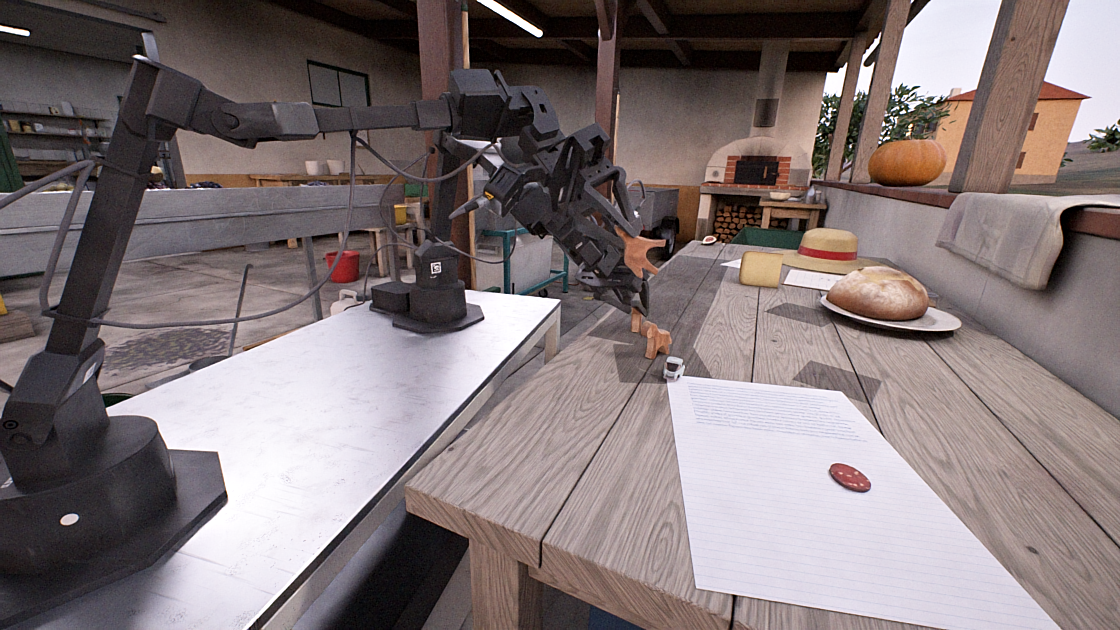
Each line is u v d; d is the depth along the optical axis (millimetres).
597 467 423
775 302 994
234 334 1705
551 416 508
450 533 859
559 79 6771
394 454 533
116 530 386
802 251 1471
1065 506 392
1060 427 520
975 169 1246
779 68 4838
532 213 677
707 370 639
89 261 356
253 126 363
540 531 347
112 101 7981
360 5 5442
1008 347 768
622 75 6365
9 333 2398
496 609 445
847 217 2636
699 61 5808
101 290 369
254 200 1278
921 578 315
